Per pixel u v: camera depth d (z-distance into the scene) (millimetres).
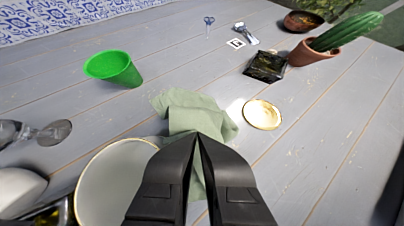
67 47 350
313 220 162
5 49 342
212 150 68
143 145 187
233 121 230
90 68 193
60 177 184
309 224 160
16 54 332
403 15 2085
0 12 293
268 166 195
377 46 372
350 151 209
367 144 216
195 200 170
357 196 176
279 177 187
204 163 84
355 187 182
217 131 144
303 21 419
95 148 206
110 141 213
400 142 218
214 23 433
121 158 146
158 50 348
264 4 524
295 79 296
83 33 389
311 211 167
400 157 205
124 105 251
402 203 172
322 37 241
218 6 508
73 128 224
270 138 219
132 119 235
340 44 227
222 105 254
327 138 220
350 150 210
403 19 2008
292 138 220
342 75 305
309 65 323
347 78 300
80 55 333
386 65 327
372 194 178
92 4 378
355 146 213
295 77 299
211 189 67
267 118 231
